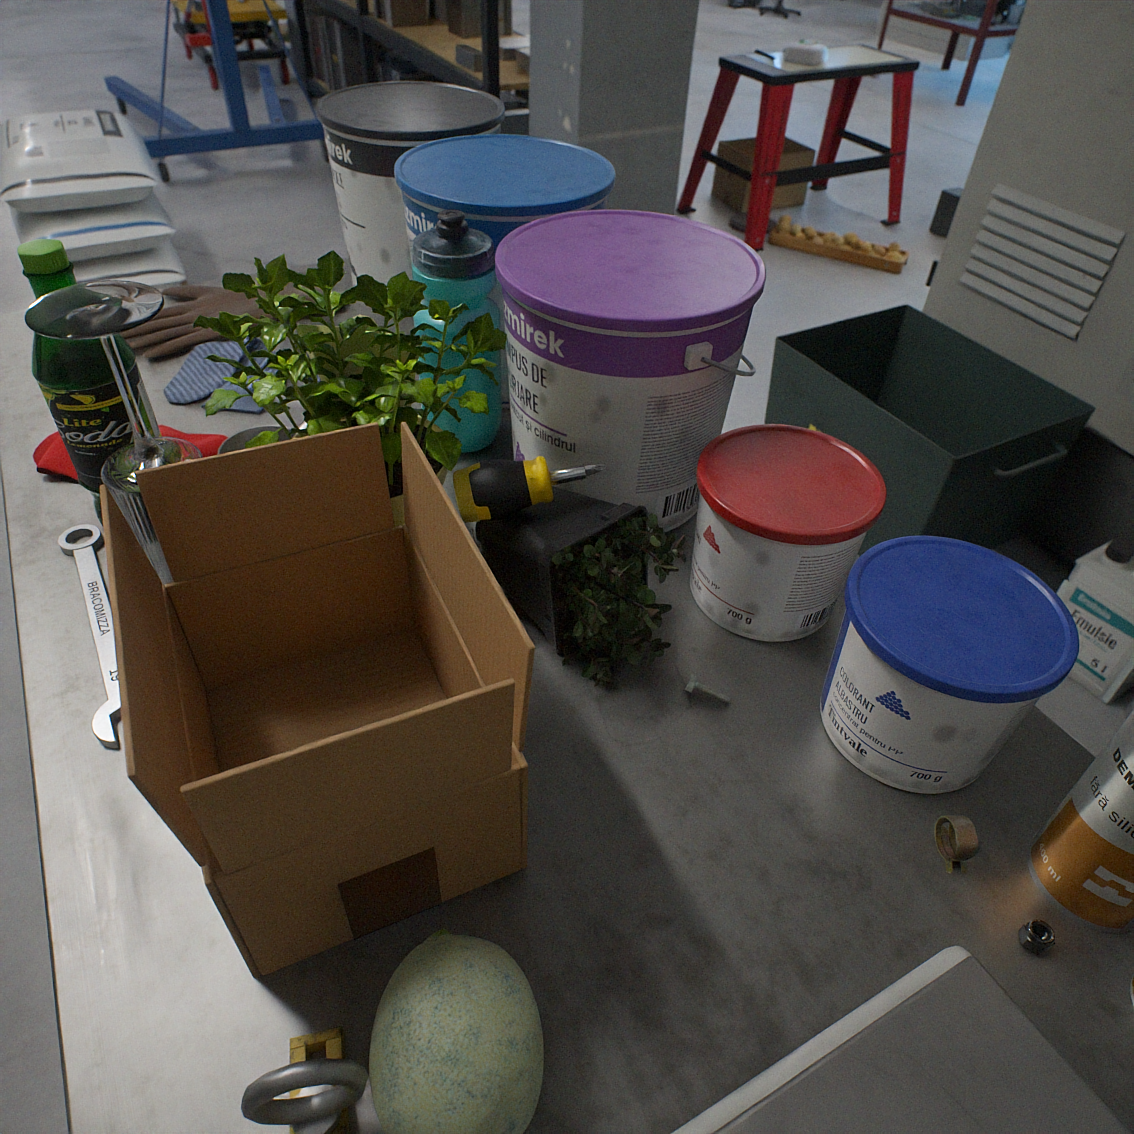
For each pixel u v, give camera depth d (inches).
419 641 23.23
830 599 23.48
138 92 160.92
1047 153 65.80
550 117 104.42
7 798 56.44
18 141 90.15
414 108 35.05
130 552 16.96
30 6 246.46
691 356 22.29
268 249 124.67
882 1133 13.43
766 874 18.80
